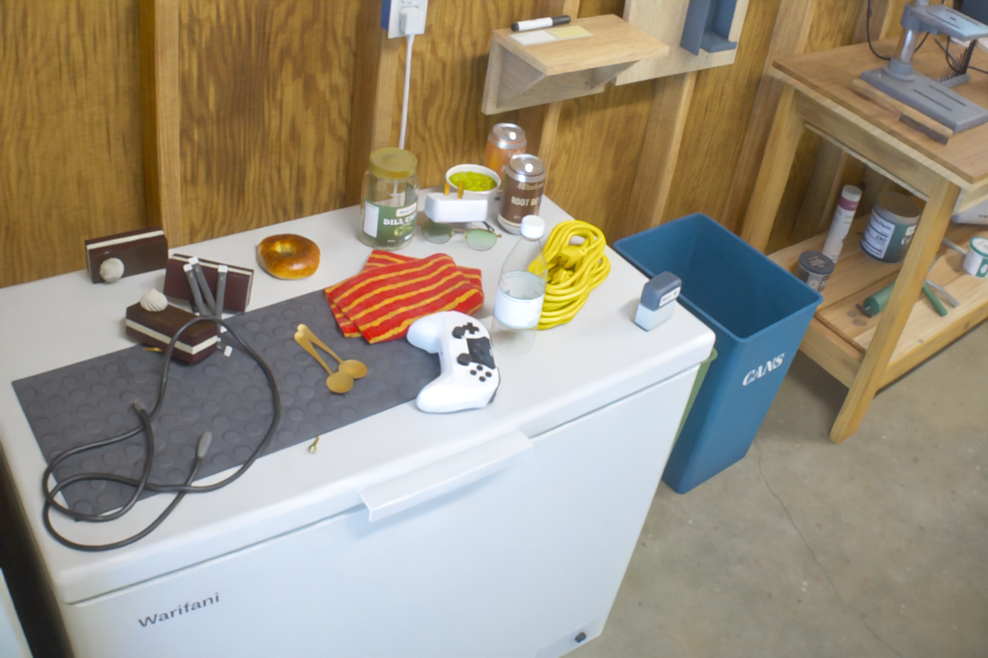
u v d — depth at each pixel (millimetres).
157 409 1165
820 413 2595
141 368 1233
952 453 2484
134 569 985
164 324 1240
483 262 1562
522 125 2120
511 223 1626
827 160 2945
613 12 2150
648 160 2418
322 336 1348
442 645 1481
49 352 1231
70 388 1176
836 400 2650
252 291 1417
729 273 2387
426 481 1171
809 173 3000
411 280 1435
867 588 2052
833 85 2336
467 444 1226
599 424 1401
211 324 1261
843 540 2184
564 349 1399
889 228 2803
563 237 1546
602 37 1891
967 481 2387
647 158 2419
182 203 1737
